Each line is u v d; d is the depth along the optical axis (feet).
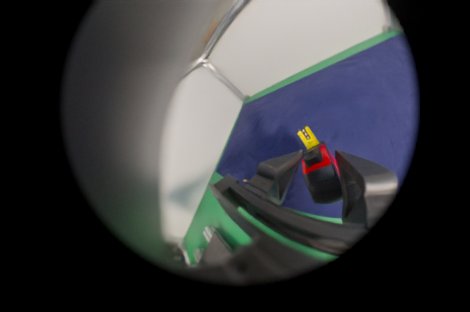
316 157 0.222
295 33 1.001
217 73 2.138
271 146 0.988
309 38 0.952
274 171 0.173
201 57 1.887
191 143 1.360
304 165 0.263
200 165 1.312
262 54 1.523
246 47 1.517
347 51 0.675
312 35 0.892
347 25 0.446
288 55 1.340
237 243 0.265
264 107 1.660
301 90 1.168
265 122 1.369
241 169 1.046
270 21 1.007
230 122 2.107
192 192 1.002
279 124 1.125
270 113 1.418
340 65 0.735
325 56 1.014
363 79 0.399
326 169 0.168
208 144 1.568
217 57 1.893
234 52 1.678
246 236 0.313
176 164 1.056
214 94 2.042
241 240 0.286
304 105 0.978
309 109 0.883
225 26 1.249
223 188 0.176
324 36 0.797
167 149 1.052
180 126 1.326
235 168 1.131
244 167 1.040
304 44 1.065
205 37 3.263
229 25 1.249
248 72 1.960
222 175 1.188
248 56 1.656
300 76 1.374
